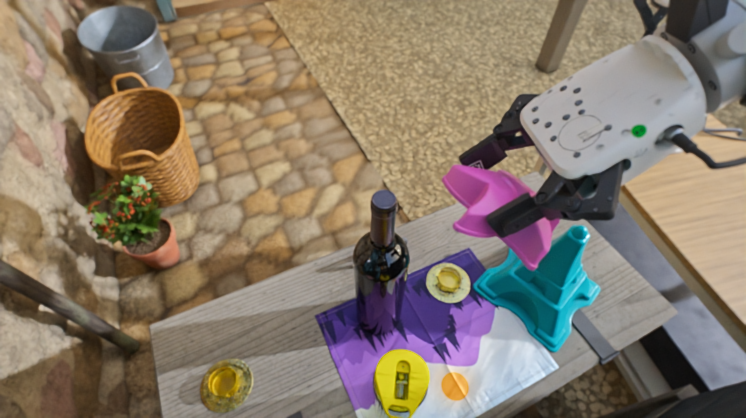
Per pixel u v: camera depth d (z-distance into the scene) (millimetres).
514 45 2140
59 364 831
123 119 1446
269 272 1254
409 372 446
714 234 774
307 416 545
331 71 1949
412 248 720
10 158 968
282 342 609
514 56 2072
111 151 1381
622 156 270
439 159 1583
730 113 1799
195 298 1200
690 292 954
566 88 316
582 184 312
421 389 423
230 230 1359
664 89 261
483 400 561
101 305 1118
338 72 1944
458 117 1750
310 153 1600
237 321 628
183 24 2226
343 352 601
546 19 2328
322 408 552
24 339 754
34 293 758
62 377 822
